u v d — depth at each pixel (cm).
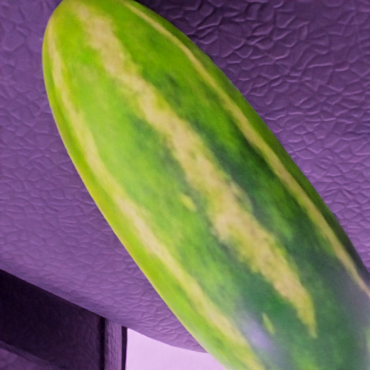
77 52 11.5
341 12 12.8
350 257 11.3
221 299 10.9
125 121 11.1
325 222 11.3
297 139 14.5
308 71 13.5
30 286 20.9
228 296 10.9
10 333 19.9
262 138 11.4
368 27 13.0
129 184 11.2
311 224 11.1
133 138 11.1
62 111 11.7
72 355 20.7
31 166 14.9
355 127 14.3
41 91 13.8
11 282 20.5
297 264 10.8
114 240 16.3
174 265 11.1
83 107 11.4
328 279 10.9
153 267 11.3
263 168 11.1
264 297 10.8
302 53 13.3
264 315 10.8
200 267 10.9
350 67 13.5
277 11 12.8
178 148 11.0
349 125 14.3
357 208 15.8
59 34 11.7
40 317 20.6
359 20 12.9
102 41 11.4
